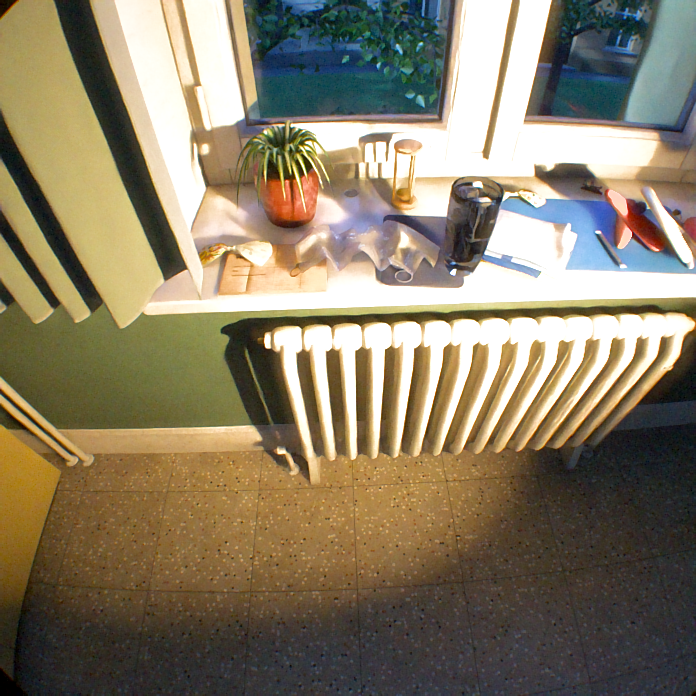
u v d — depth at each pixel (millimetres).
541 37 686
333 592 1111
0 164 409
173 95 712
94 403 1147
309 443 1077
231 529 1221
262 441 1339
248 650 1015
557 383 912
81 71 410
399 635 1040
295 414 954
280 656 1007
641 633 1008
